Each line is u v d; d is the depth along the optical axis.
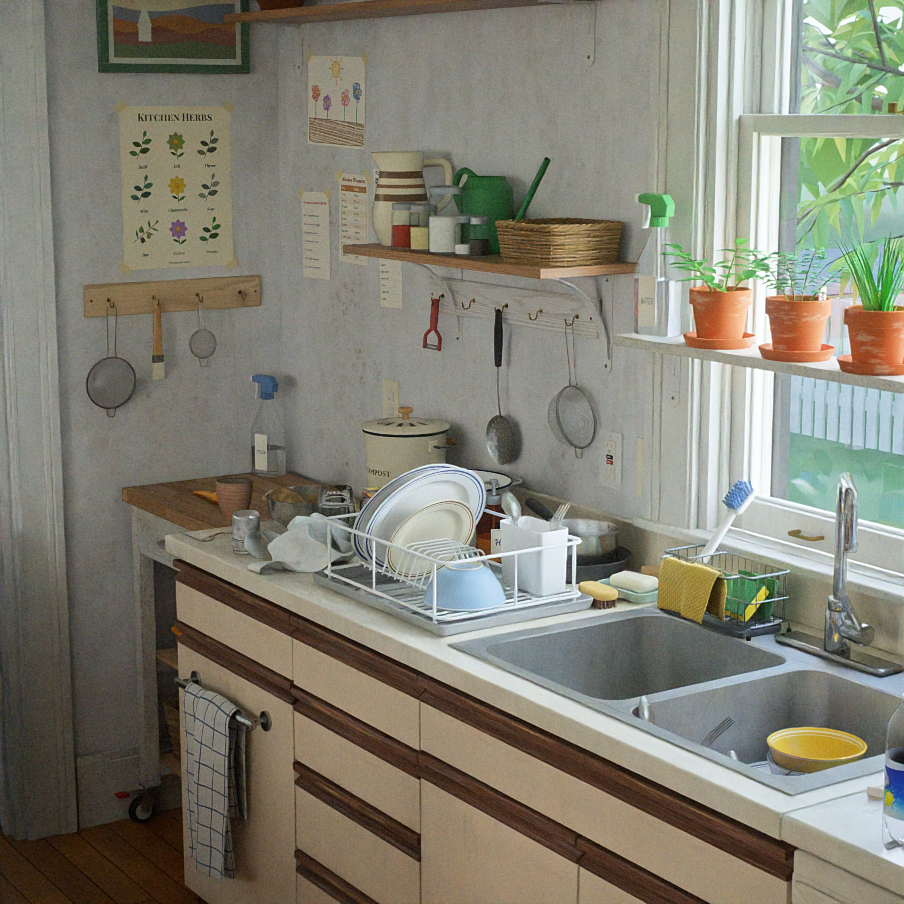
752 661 3.144
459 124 4.057
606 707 2.815
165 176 4.599
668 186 3.462
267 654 3.654
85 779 4.717
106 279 4.556
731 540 3.422
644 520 3.593
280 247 4.808
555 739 2.847
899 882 2.234
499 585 3.310
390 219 3.984
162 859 4.541
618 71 3.579
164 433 4.707
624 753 2.670
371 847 3.377
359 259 4.476
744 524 3.478
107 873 4.458
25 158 4.378
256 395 4.754
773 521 3.410
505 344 3.995
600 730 2.722
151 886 4.384
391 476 4.054
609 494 3.740
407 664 3.162
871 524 3.223
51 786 4.665
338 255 4.562
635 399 3.639
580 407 3.792
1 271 4.397
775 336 3.101
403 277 4.318
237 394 4.804
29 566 4.542
